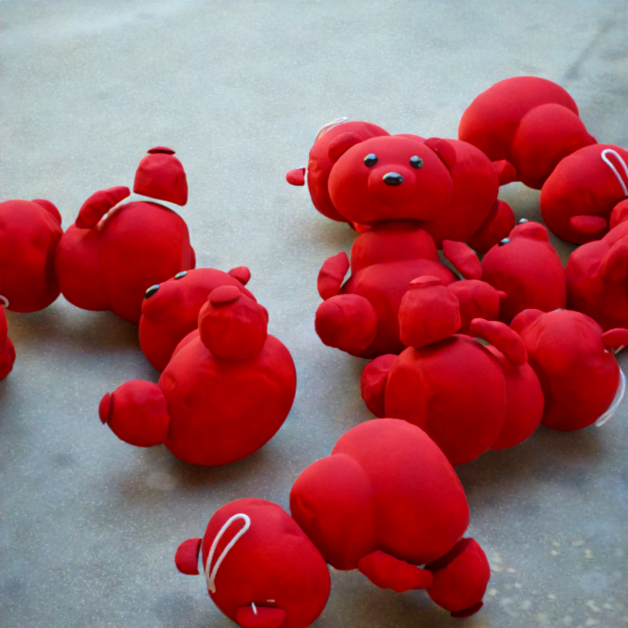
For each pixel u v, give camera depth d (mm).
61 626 1074
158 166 1281
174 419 1157
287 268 1388
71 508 1161
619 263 1243
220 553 1017
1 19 1756
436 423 1131
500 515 1150
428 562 1049
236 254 1405
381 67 1663
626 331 1175
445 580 1047
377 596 1091
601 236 1373
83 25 1743
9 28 1739
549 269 1255
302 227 1437
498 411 1137
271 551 1006
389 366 1198
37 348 1306
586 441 1211
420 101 1608
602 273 1253
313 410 1242
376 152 1253
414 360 1142
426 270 1243
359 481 1031
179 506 1161
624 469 1186
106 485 1179
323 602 1022
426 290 1138
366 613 1079
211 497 1168
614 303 1264
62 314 1341
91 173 1510
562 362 1163
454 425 1127
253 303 1140
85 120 1586
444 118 1581
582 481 1177
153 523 1148
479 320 1142
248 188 1487
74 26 1741
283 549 1007
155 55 1688
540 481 1177
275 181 1496
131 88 1635
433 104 1603
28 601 1091
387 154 1251
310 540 1038
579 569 1109
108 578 1107
